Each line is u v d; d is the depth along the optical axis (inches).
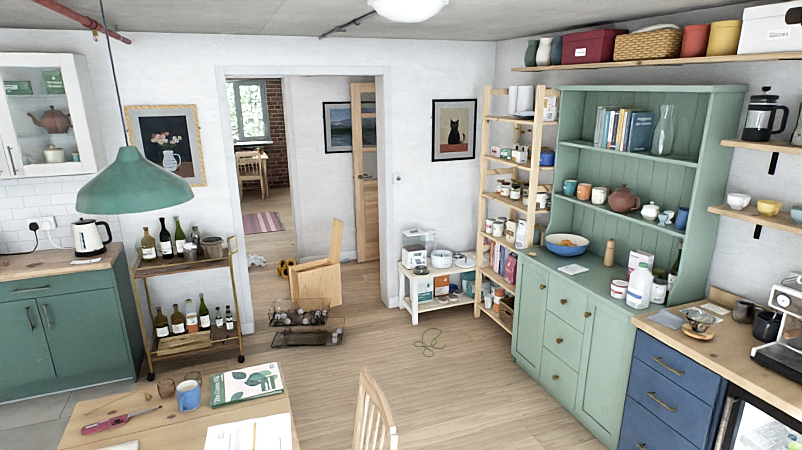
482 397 119.94
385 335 149.88
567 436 106.48
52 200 121.82
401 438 106.29
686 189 94.77
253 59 129.93
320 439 106.19
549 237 124.67
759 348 71.83
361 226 206.03
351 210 209.14
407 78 147.21
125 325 122.36
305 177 197.56
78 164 111.94
